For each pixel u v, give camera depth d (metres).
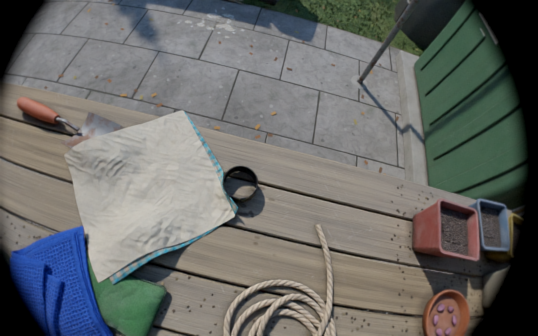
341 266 0.409
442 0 1.700
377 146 1.569
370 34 2.039
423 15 1.900
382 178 0.488
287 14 1.994
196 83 1.579
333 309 0.379
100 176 0.404
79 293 0.312
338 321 0.373
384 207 0.463
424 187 0.493
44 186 0.393
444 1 1.693
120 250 0.346
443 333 0.373
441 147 1.304
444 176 1.248
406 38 2.119
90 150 0.402
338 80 1.756
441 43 1.447
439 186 1.254
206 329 0.346
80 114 0.457
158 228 0.374
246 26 1.864
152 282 0.352
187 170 0.438
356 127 1.606
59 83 1.455
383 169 1.505
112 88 1.486
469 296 0.410
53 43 1.584
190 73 1.605
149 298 0.335
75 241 0.343
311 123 1.570
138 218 0.373
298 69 1.746
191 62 1.644
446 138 1.276
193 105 1.510
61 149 0.424
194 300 0.360
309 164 0.478
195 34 1.760
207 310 0.357
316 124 1.573
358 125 1.615
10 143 0.412
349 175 0.480
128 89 1.497
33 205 0.377
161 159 0.440
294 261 0.403
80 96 1.433
